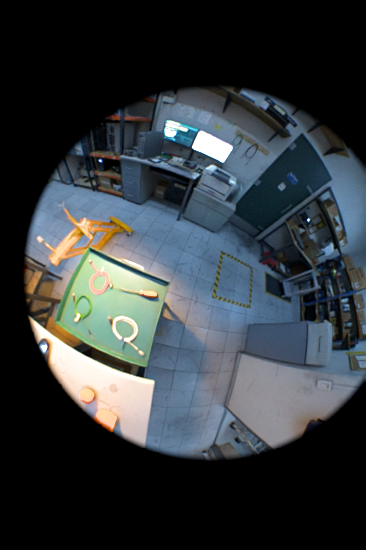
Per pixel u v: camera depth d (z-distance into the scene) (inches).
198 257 59.56
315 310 84.61
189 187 41.06
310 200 44.95
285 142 22.74
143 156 25.62
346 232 46.38
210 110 16.33
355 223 35.47
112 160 28.38
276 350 36.37
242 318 59.17
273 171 39.98
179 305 46.57
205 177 38.88
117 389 6.97
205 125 23.89
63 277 21.53
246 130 23.59
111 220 38.87
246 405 25.60
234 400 31.86
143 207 53.37
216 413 29.47
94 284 11.68
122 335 11.73
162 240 52.95
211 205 52.08
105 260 13.74
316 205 45.44
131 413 5.67
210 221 62.30
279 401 17.69
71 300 8.46
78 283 9.95
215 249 67.09
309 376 16.15
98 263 12.89
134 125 17.41
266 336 45.20
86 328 8.76
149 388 9.52
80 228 17.94
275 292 82.33
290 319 83.48
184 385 32.56
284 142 22.95
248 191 57.14
